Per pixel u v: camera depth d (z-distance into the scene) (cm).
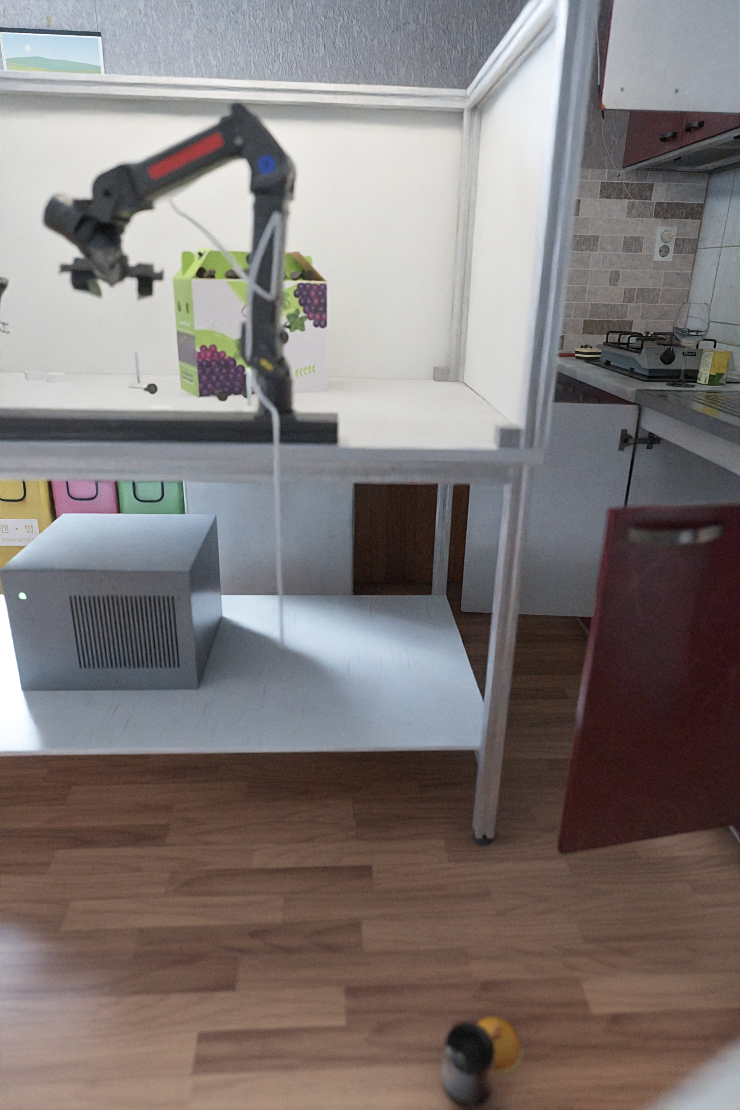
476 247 179.9
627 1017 119.5
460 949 130.8
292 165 107.9
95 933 132.1
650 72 166.5
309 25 235.4
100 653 162.0
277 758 181.0
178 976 124.5
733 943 133.4
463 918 137.2
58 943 130.0
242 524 226.0
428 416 147.5
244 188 180.6
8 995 120.5
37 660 161.9
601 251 266.7
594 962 129.0
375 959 128.5
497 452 121.6
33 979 123.3
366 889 143.1
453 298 190.1
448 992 122.9
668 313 276.5
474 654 233.4
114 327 191.2
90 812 161.5
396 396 171.0
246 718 156.8
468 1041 106.2
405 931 134.2
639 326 277.6
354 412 149.8
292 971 125.9
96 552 164.5
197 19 232.9
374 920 136.3
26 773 173.4
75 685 164.8
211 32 234.4
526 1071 111.0
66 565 156.9
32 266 184.7
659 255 267.5
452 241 187.6
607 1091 108.5
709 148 219.7
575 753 122.6
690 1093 27.1
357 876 146.1
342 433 129.7
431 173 181.5
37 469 120.6
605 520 211.2
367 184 181.7
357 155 179.2
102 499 254.1
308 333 168.8
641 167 244.6
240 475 121.8
